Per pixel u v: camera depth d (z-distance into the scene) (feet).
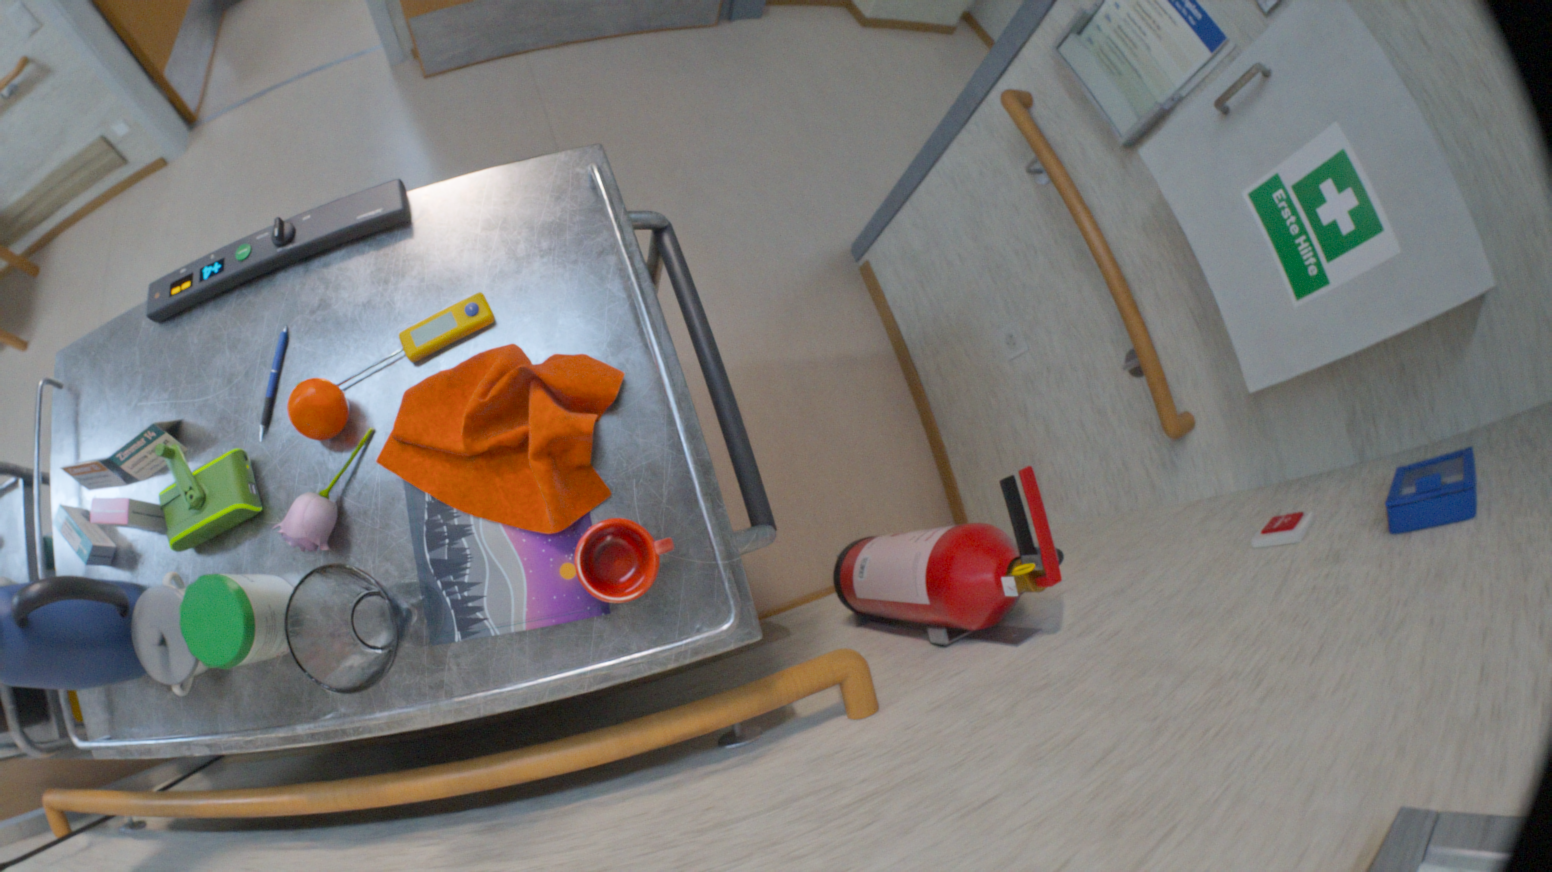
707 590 1.768
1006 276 3.526
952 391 4.650
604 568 1.754
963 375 4.426
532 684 1.537
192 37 5.493
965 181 3.578
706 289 5.431
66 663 1.162
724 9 6.156
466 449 1.758
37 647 1.049
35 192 4.550
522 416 1.849
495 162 5.696
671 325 5.340
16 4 2.129
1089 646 1.478
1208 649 0.965
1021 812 0.884
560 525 1.732
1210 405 2.005
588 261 1.987
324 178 5.643
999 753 1.176
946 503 5.070
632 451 1.851
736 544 1.808
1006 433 4.034
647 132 5.834
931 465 5.143
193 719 1.595
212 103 5.982
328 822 1.993
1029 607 2.185
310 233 1.899
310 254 1.958
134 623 1.470
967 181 3.556
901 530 5.005
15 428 4.902
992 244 3.556
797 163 5.820
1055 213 2.826
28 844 1.312
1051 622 1.874
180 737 1.436
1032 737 1.161
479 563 1.761
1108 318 2.670
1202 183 1.395
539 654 1.713
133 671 1.513
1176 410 2.143
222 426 1.826
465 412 1.735
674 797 1.710
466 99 5.905
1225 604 1.094
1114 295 2.352
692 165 5.749
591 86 5.977
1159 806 0.612
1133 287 2.388
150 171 5.653
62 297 5.308
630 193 5.642
